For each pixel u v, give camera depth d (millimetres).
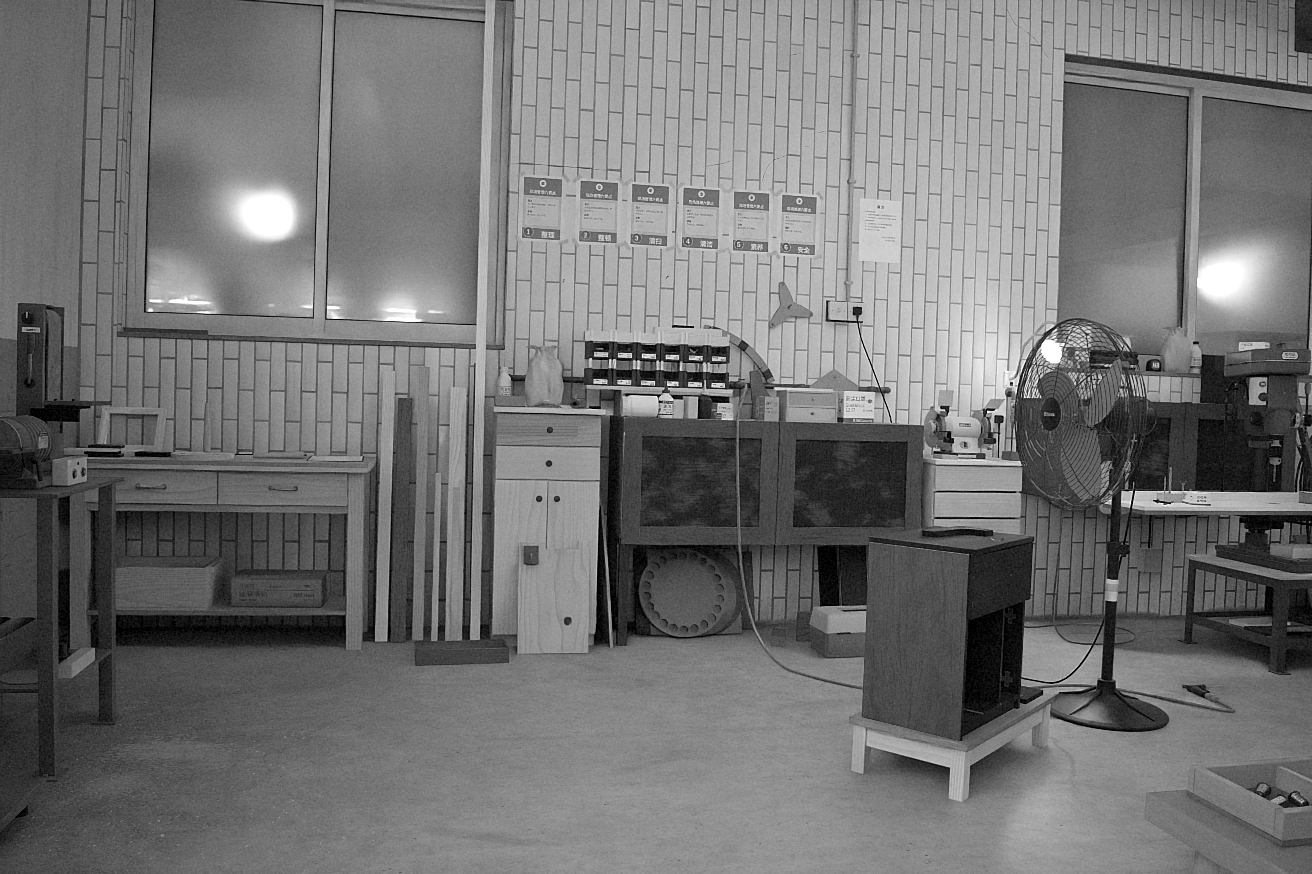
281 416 4407
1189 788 864
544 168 4577
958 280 4973
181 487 3959
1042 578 5123
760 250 4778
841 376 4840
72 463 2815
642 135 4654
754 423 4370
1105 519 5179
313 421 4433
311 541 4451
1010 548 2876
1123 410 3423
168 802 2526
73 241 4152
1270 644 4144
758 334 4794
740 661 4144
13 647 2849
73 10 4031
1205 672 4112
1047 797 2744
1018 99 4998
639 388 4415
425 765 2867
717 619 4562
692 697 3620
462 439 4487
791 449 4406
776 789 2770
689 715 3411
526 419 4204
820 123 4811
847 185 4848
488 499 4589
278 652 4039
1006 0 4968
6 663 2800
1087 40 5058
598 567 4535
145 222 4368
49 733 2629
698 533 4343
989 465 4582
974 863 2333
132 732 3028
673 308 4714
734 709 3491
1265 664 4257
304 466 4009
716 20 4698
